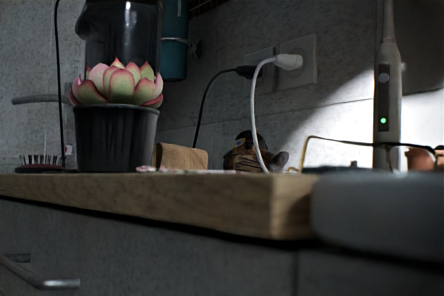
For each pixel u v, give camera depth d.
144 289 0.367
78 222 0.489
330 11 0.857
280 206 0.241
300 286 0.237
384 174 0.194
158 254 0.353
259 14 1.017
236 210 0.262
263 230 0.243
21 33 1.346
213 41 1.151
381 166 0.572
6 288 0.712
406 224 0.180
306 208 0.247
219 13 1.138
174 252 0.335
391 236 0.185
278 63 0.887
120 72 0.509
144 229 0.373
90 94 0.520
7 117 1.347
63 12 1.281
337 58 0.838
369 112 0.777
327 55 0.857
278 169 0.849
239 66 0.975
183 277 0.323
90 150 0.519
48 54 1.288
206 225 0.285
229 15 1.105
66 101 1.214
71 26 1.265
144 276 0.368
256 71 0.862
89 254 0.460
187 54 1.243
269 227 0.240
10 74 1.354
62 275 0.518
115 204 0.390
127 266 0.393
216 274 0.294
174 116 1.278
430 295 0.183
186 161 0.768
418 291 0.187
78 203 0.458
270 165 0.843
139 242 0.378
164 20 1.128
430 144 0.689
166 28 1.128
